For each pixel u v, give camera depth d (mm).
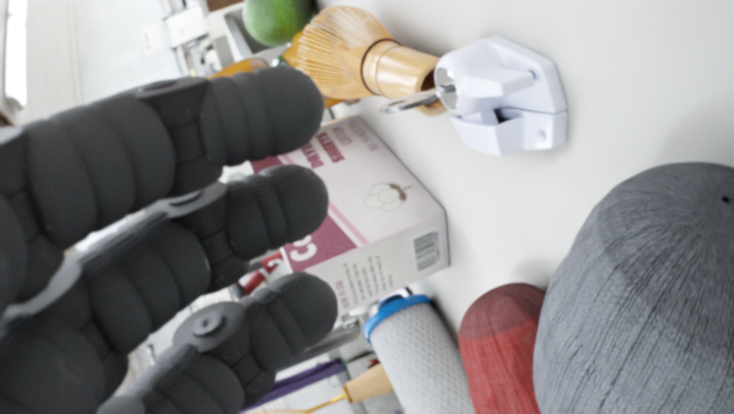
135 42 5995
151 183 52
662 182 93
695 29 97
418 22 244
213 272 72
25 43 4288
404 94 224
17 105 3607
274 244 77
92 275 55
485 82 159
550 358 125
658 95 117
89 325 52
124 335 56
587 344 106
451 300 385
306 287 81
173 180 57
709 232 79
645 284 86
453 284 363
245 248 74
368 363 3916
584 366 108
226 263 73
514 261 247
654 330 84
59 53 5382
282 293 80
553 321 122
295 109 63
